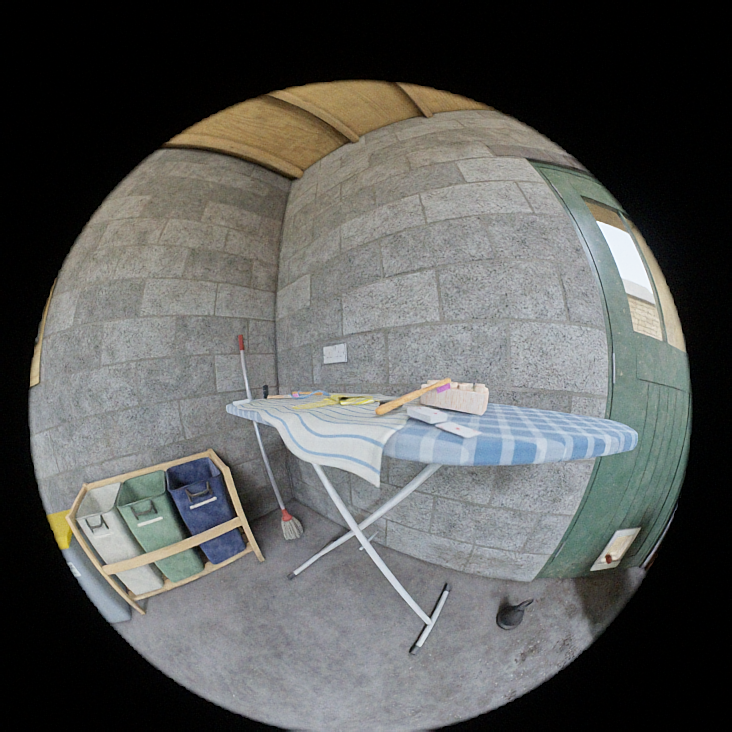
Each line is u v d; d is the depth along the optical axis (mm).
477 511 610
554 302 349
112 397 407
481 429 227
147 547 324
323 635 399
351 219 697
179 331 678
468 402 317
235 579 602
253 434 1114
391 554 859
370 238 669
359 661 282
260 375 1128
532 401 461
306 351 1016
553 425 206
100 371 331
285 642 336
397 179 495
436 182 413
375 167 518
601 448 124
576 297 289
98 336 283
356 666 259
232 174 480
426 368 661
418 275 601
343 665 262
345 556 859
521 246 353
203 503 586
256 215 814
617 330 214
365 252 701
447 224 474
